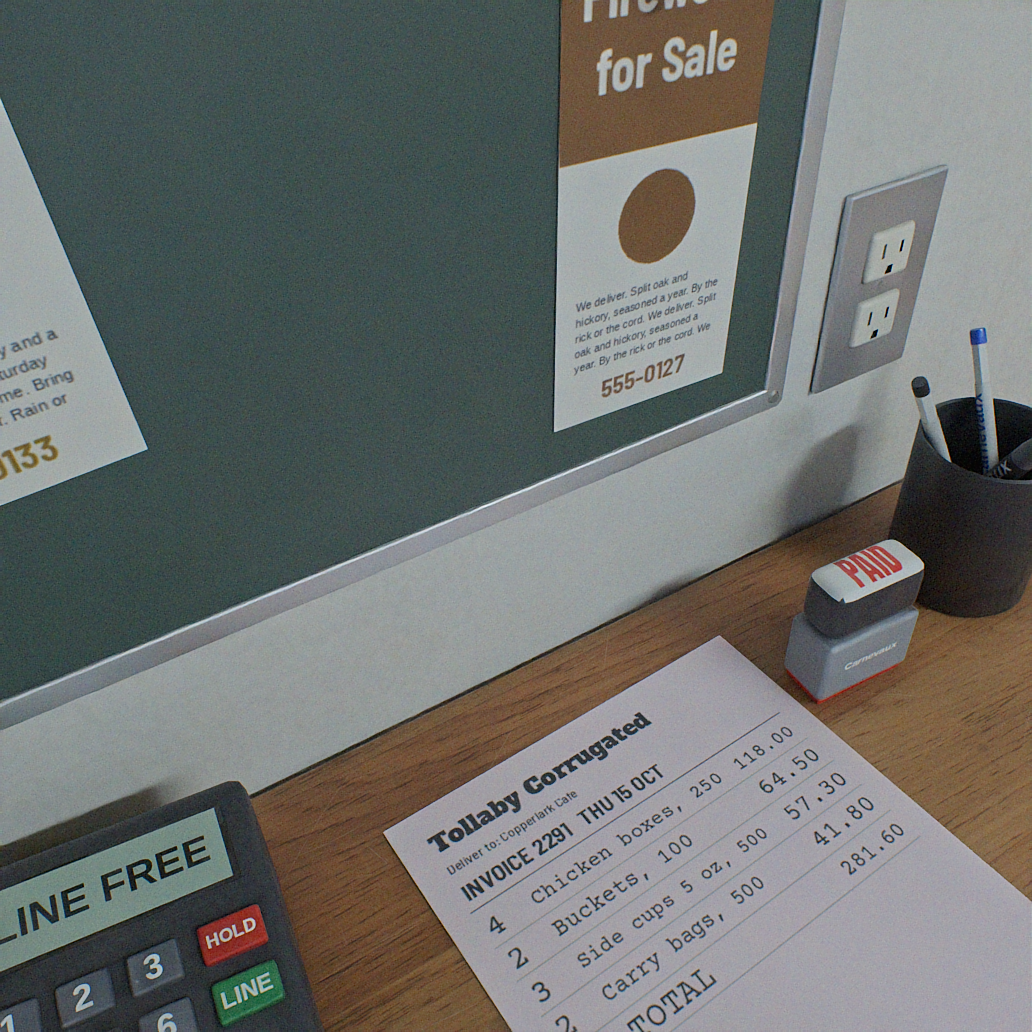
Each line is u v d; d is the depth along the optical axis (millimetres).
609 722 511
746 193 433
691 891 438
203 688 440
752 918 427
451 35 326
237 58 295
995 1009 394
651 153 394
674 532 563
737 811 468
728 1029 392
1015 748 490
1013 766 482
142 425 344
